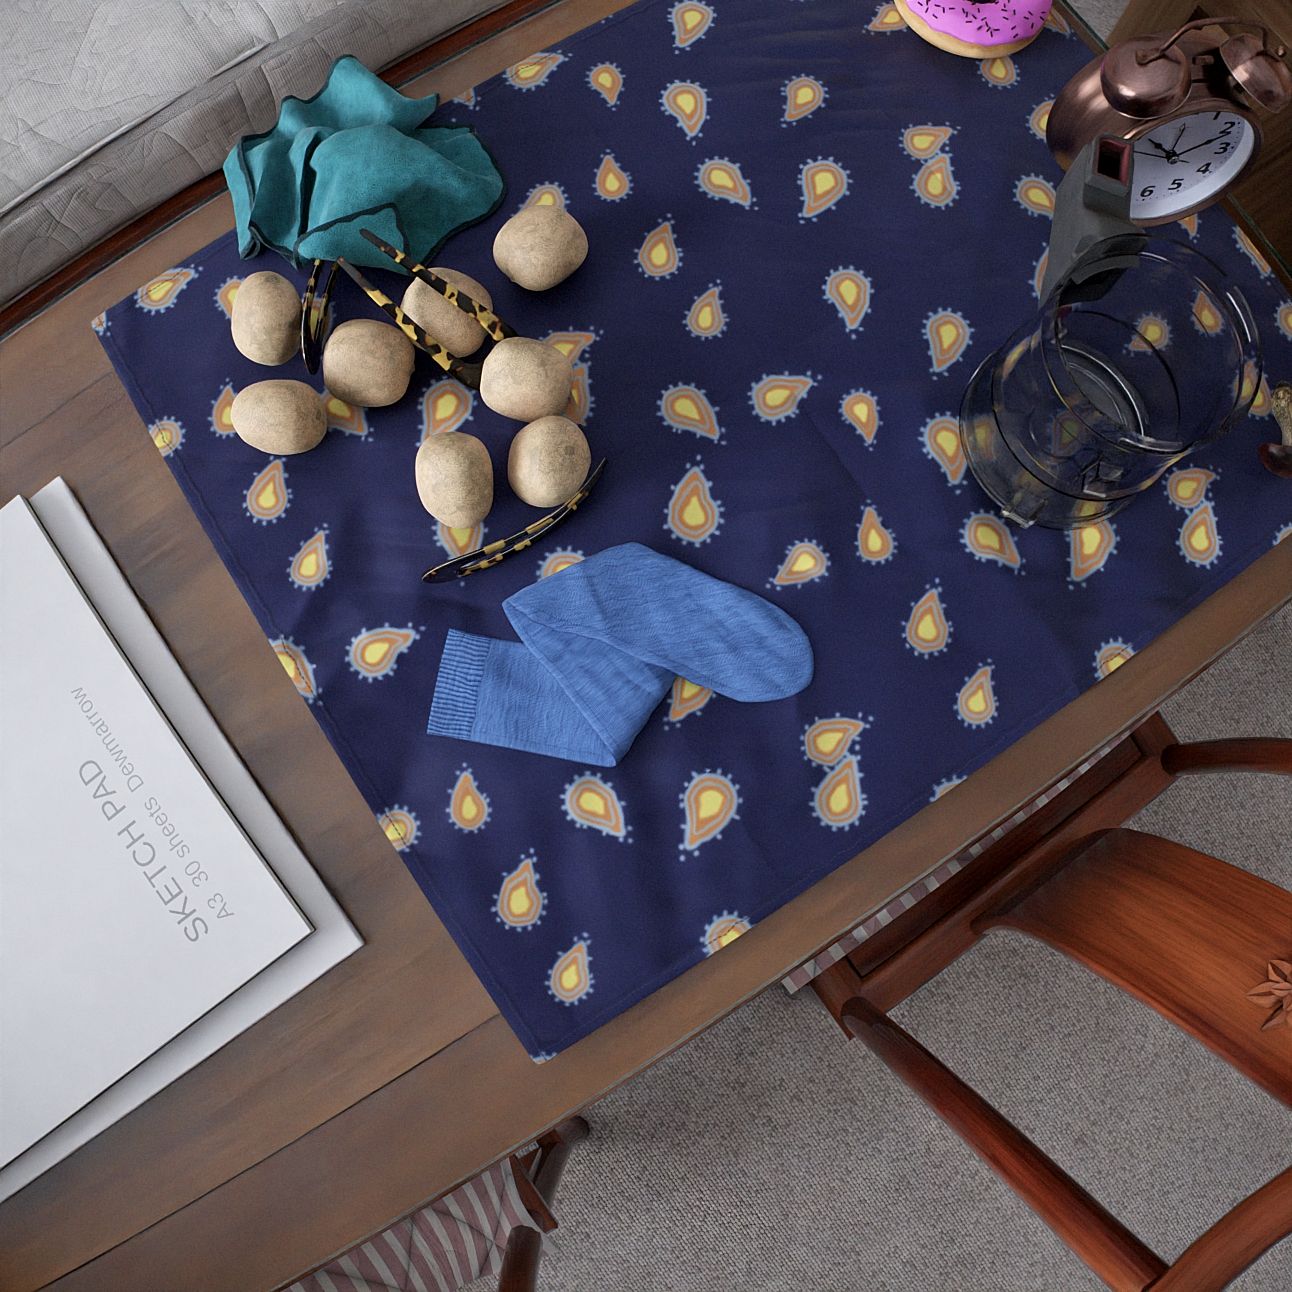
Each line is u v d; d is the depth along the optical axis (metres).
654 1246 1.079
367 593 0.608
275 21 0.810
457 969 0.587
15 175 0.796
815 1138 1.095
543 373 0.581
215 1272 0.561
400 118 0.616
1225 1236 0.380
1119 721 0.606
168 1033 0.558
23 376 0.634
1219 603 0.616
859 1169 1.091
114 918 0.567
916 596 0.609
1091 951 0.614
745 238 0.639
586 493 0.611
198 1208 0.567
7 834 0.573
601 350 0.628
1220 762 0.750
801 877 0.587
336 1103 0.577
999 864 0.832
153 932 0.566
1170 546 0.614
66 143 0.801
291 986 0.572
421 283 0.590
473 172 0.639
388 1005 0.584
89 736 0.581
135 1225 0.565
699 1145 1.094
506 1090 0.578
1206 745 0.773
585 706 0.594
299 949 0.575
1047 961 1.121
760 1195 1.087
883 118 0.651
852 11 0.663
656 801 0.593
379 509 0.615
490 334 0.630
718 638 0.603
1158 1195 1.083
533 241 0.595
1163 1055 1.106
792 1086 1.103
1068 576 0.611
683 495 0.616
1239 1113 1.095
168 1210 0.567
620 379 0.626
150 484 0.625
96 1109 0.561
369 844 0.597
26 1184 0.555
